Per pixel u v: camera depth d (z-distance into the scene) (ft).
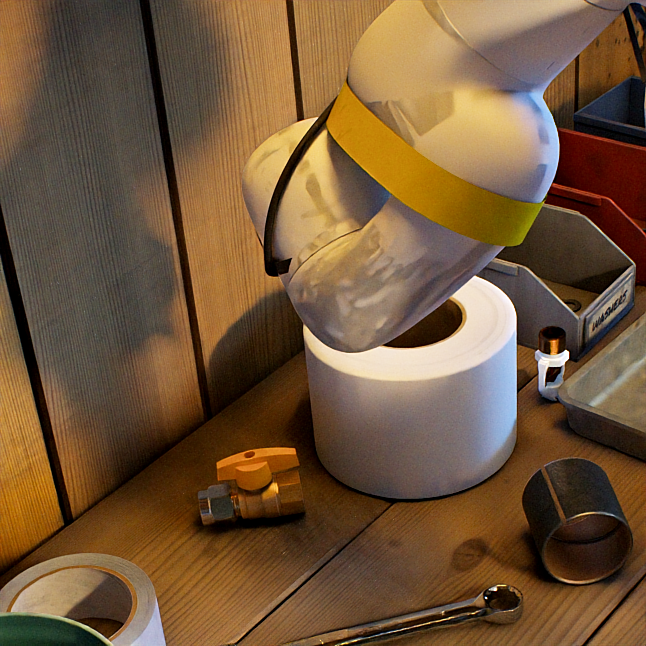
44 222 3.179
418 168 2.227
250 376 3.935
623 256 3.959
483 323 3.392
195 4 3.315
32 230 3.159
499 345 3.315
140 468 3.705
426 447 3.355
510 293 3.863
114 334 3.468
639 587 3.133
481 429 3.380
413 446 3.354
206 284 3.668
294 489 3.385
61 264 3.260
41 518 3.485
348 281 2.374
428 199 2.230
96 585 3.177
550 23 2.118
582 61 4.789
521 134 2.192
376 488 3.456
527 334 3.901
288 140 2.472
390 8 2.300
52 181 3.158
